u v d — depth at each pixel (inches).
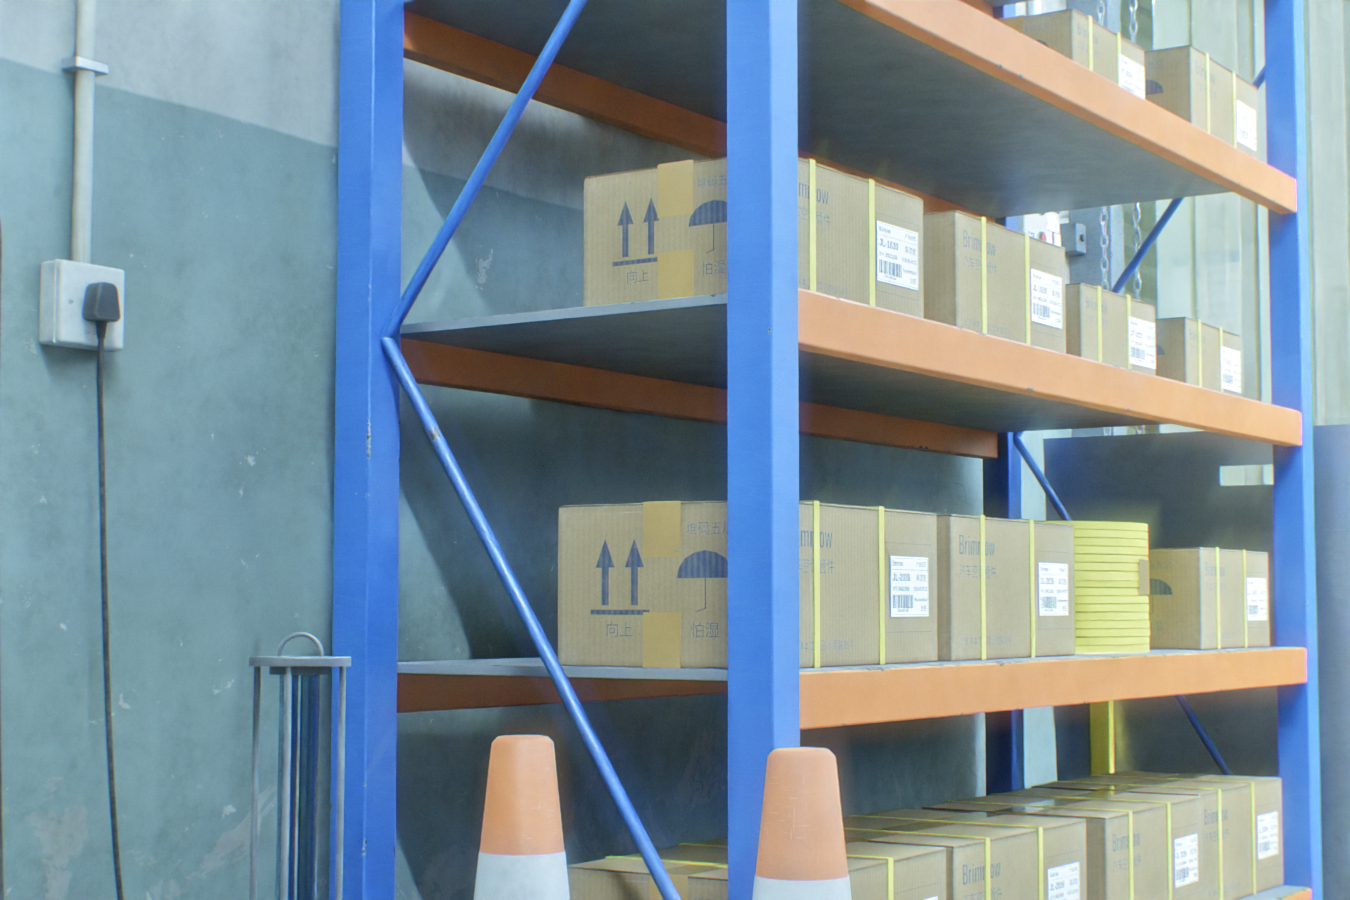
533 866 79.68
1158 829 121.14
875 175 140.30
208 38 95.30
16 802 84.85
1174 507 152.12
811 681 87.00
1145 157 134.64
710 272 91.95
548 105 116.30
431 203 107.71
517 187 113.70
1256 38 213.52
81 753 87.68
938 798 151.65
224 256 95.57
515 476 112.53
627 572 91.74
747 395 85.73
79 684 87.74
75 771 87.38
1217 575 133.03
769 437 85.03
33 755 85.64
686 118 121.78
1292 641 141.78
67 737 87.11
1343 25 240.65
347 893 95.97
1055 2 174.95
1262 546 148.60
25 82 86.69
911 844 101.96
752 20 86.72
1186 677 122.57
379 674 96.89
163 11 93.11
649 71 113.14
